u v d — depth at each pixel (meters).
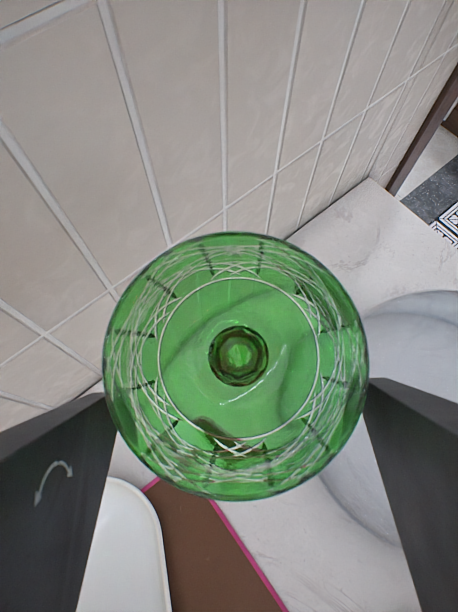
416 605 0.401
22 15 0.156
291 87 0.308
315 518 0.429
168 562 0.413
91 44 0.181
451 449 0.064
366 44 0.333
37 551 0.072
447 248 0.552
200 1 0.202
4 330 0.293
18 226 0.230
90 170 0.234
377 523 0.428
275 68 0.278
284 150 0.372
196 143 0.280
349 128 0.433
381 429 0.098
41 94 0.183
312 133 0.384
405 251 0.550
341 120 0.405
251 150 0.334
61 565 0.080
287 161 0.393
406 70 0.421
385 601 0.403
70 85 0.189
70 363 0.403
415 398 0.086
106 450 0.107
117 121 0.222
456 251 0.550
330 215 0.573
